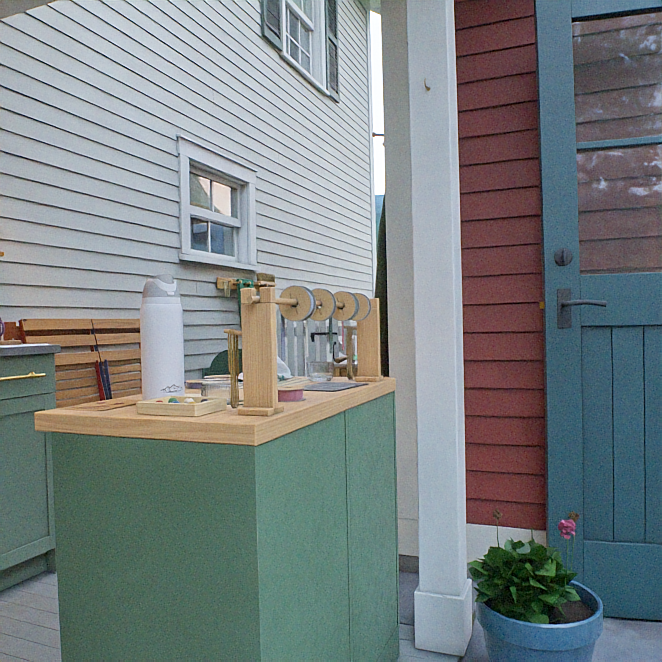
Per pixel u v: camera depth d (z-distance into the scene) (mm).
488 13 2140
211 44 4333
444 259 1683
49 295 2952
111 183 3375
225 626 966
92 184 3234
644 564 1814
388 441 1617
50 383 2301
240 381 1629
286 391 1196
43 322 2765
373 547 1483
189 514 988
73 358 2872
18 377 2106
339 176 6714
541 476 2104
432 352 1700
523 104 2107
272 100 5228
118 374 3396
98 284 3262
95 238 3251
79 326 2964
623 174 1982
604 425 1853
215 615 972
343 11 6957
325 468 1207
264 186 5069
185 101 4044
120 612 1048
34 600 2069
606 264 2008
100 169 3290
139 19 3599
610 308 1833
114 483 1047
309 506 1131
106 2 3331
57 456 1097
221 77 4457
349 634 1316
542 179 1882
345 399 1308
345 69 6964
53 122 2981
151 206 3690
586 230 2032
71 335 2901
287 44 5782
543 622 1327
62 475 1093
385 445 1591
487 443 2165
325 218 6326
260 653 942
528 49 2095
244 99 4782
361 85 7501
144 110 3642
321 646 1171
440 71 1677
